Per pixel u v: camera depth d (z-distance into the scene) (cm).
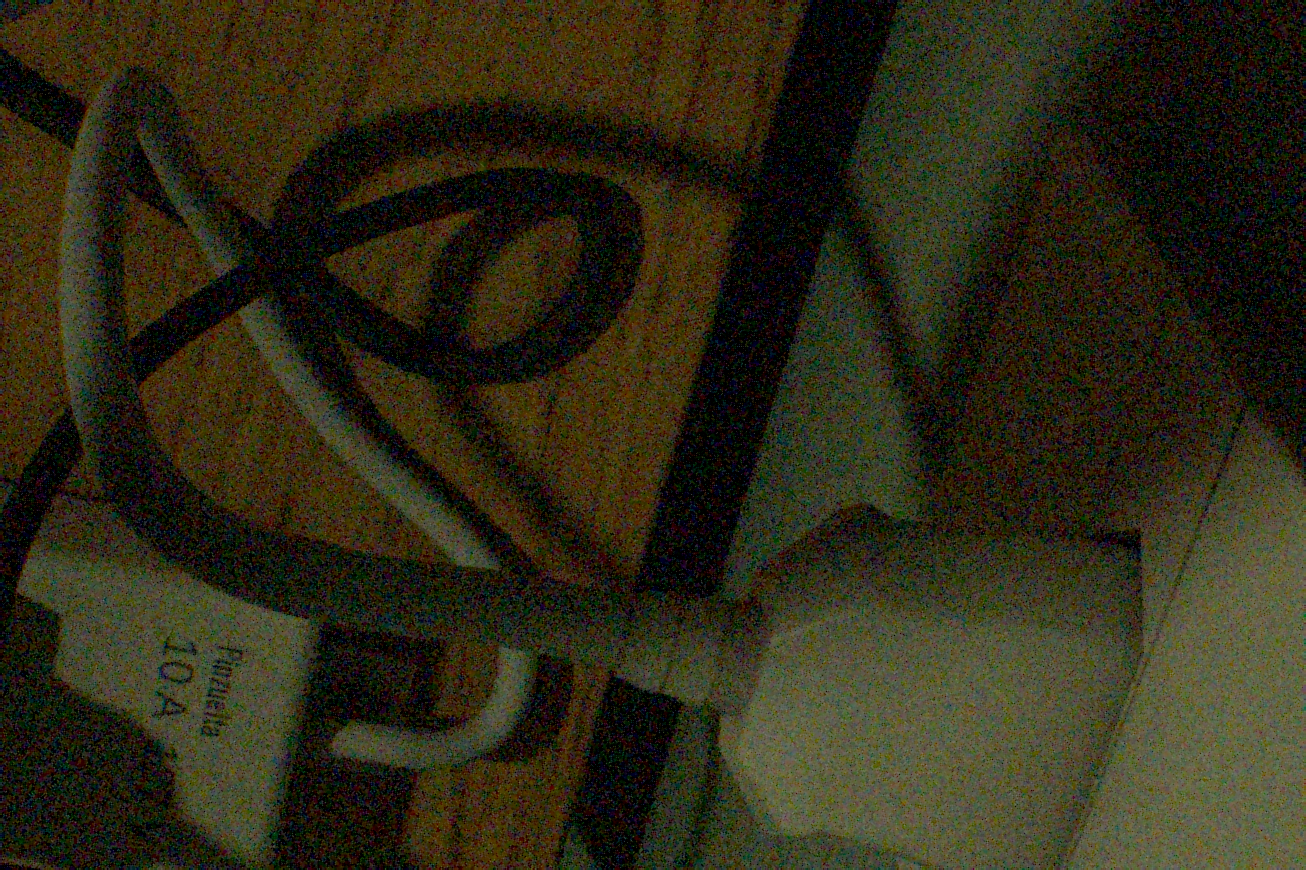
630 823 46.6
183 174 33.6
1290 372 21.5
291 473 38.9
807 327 40.4
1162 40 27.0
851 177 39.5
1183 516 21.4
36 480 30.6
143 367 32.5
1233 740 19.6
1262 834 18.8
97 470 21.3
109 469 21.1
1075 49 29.8
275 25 35.5
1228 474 20.7
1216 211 24.6
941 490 28.3
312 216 36.9
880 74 39.0
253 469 38.7
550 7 36.1
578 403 39.2
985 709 21.9
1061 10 30.7
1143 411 22.8
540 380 38.9
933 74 35.9
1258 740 19.2
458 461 39.3
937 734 22.0
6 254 36.2
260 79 35.8
